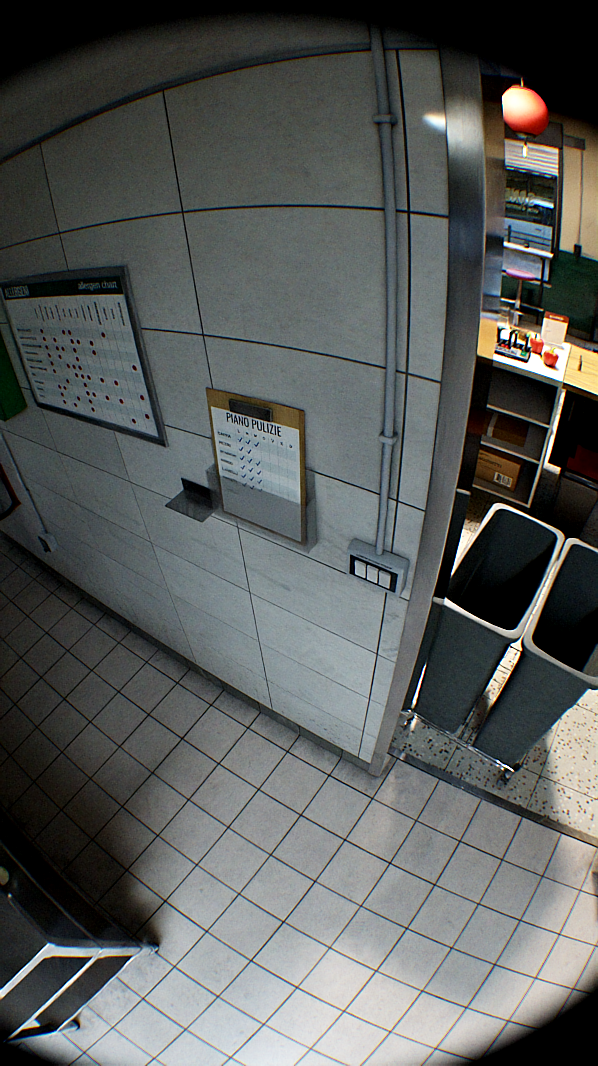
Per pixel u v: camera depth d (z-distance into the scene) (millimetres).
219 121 519
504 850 1457
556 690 1153
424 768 1766
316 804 1725
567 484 2241
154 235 750
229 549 1312
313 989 1190
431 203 470
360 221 545
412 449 761
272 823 1688
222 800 1773
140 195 696
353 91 397
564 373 2082
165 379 1011
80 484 1642
